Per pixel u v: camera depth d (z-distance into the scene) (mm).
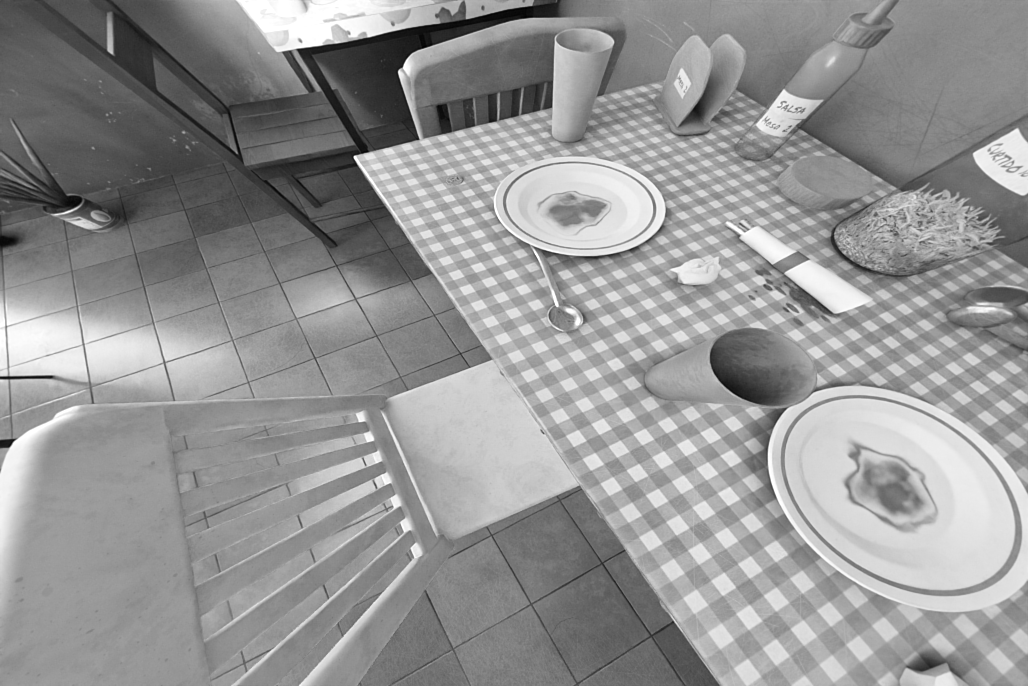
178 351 1053
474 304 326
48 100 1047
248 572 257
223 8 1018
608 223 372
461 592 800
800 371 188
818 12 394
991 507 244
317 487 361
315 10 581
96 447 219
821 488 256
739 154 436
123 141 1224
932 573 225
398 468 503
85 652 169
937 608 212
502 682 731
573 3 671
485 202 387
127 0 930
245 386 1009
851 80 404
